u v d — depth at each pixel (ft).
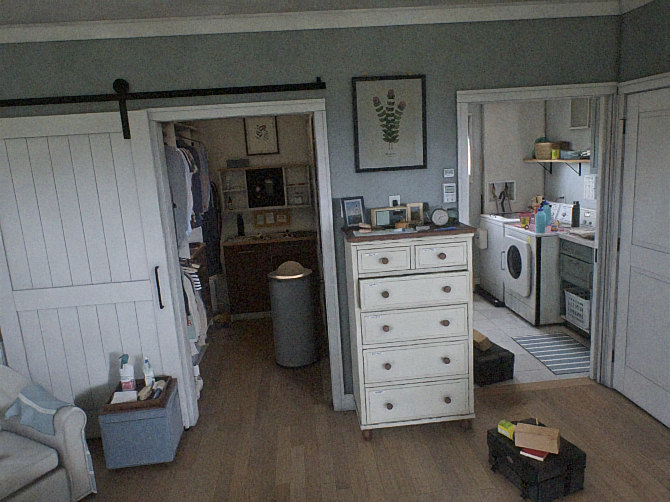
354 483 8.947
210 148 18.369
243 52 9.871
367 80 10.118
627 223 10.700
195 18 9.516
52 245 10.109
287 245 17.893
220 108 9.996
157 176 10.144
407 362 9.854
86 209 10.031
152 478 9.465
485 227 19.217
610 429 10.086
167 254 10.464
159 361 10.771
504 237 17.128
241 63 9.907
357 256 9.373
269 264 17.962
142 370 10.777
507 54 10.318
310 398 12.174
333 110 10.234
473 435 10.185
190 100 9.958
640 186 10.215
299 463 9.632
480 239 19.078
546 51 10.375
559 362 13.223
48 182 9.869
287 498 8.669
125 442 9.547
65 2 8.231
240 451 10.154
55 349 10.524
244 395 12.548
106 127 9.735
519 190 19.891
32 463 7.874
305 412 11.527
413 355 9.837
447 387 10.034
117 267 10.306
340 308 11.065
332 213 10.641
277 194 18.403
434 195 10.757
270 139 18.460
